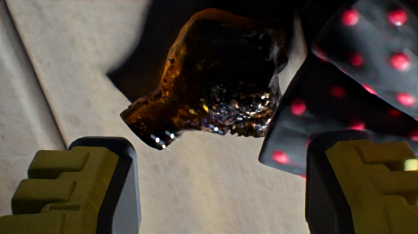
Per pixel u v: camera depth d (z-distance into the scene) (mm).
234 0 205
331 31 170
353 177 159
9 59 246
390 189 154
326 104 190
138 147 246
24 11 232
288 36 208
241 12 207
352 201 154
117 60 230
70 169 164
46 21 231
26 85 252
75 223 149
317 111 190
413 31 167
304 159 193
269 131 193
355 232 147
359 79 178
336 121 189
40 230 146
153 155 246
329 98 190
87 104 244
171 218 259
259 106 206
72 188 158
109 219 152
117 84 235
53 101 248
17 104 254
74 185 159
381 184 156
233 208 247
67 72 239
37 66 242
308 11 193
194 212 254
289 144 193
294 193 235
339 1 195
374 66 172
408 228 144
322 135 172
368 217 148
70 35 231
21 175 273
